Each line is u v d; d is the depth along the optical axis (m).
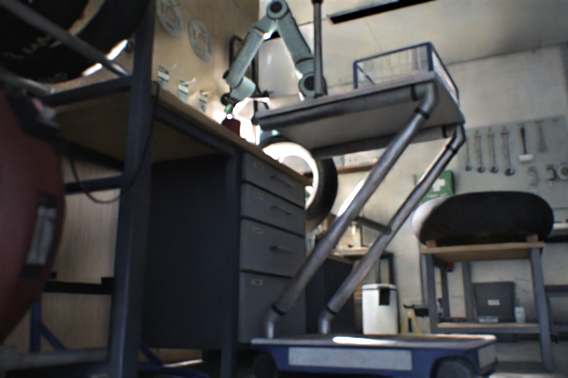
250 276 1.895
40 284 0.986
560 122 4.331
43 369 1.317
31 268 0.955
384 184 4.869
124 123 1.683
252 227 1.949
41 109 1.048
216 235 1.922
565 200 4.184
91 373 1.253
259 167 2.055
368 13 3.944
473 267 4.387
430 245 2.305
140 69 1.407
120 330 1.240
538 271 2.043
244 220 1.905
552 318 4.066
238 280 1.847
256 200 2.003
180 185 2.042
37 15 1.176
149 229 2.055
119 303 1.259
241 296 1.841
